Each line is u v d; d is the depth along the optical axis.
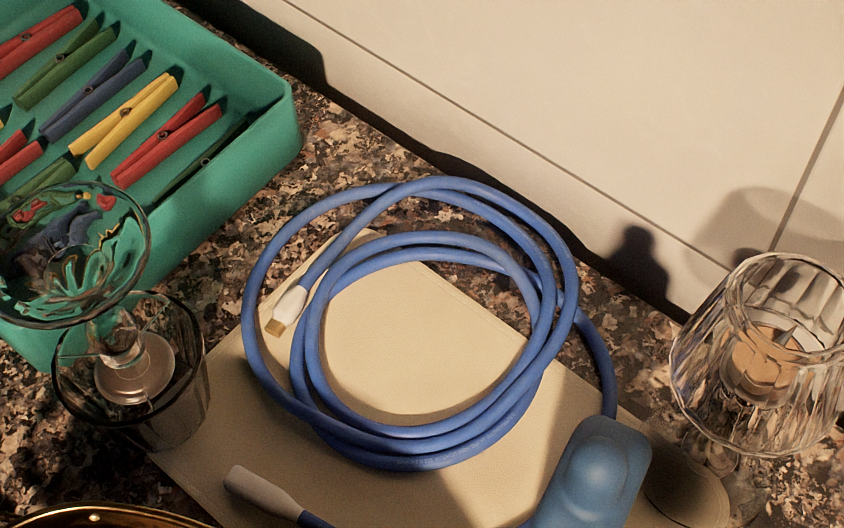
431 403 0.488
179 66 0.608
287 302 0.508
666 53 0.407
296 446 0.479
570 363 0.500
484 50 0.487
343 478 0.470
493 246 0.521
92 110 0.589
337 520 0.459
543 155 0.516
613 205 0.505
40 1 0.637
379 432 0.474
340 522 0.459
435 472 0.470
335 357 0.503
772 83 0.380
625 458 0.333
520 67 0.478
